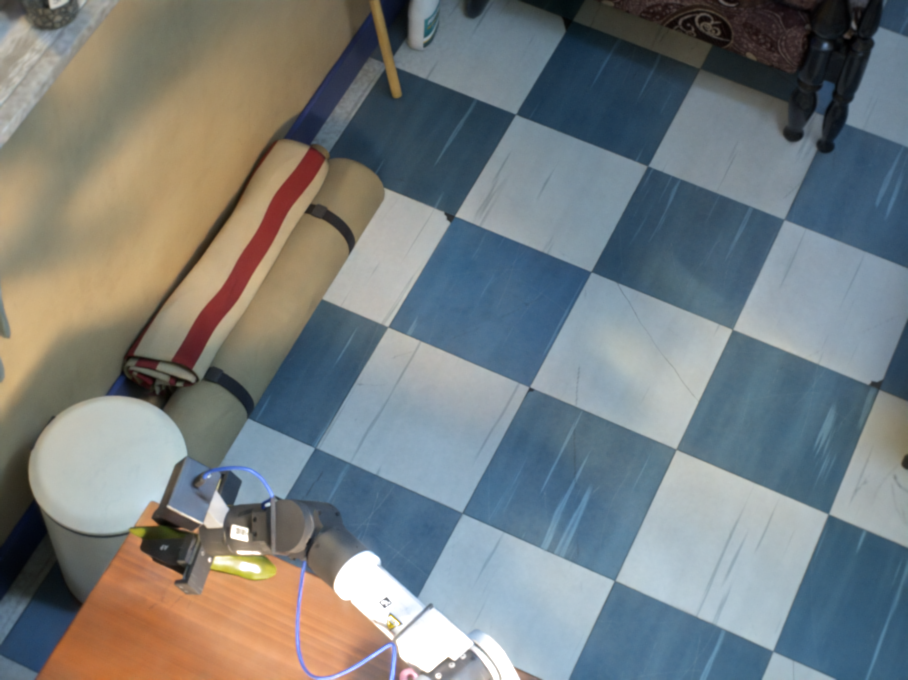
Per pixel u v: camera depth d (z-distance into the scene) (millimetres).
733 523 3177
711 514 3184
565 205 3546
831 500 3210
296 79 3407
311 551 1870
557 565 3117
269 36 3186
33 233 2618
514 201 3546
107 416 2801
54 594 3046
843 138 3671
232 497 2013
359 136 3618
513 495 3188
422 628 1801
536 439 3252
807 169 3623
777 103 3714
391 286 3422
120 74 2678
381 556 3112
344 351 3337
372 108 3660
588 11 3832
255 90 3228
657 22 3546
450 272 3446
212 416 3105
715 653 3040
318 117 3581
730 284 3459
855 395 3333
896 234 3542
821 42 3390
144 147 2868
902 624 3084
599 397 3307
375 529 3139
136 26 2663
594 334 3382
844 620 3084
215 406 3113
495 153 3610
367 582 1844
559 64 3747
